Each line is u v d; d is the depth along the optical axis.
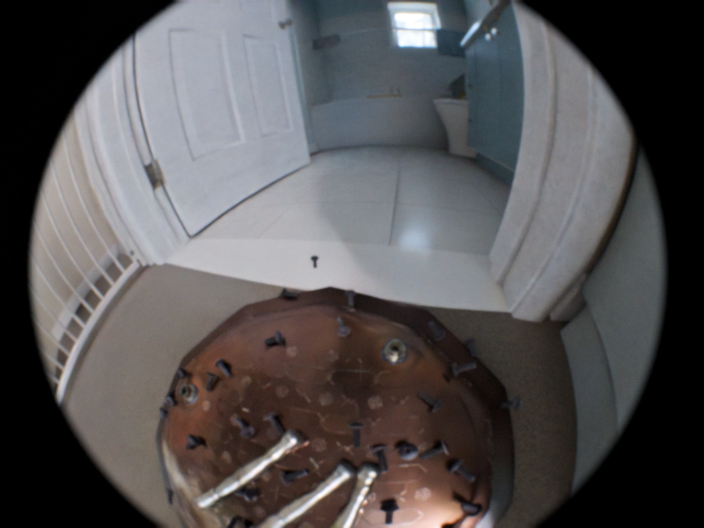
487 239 0.316
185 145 0.355
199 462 0.078
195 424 0.109
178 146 0.335
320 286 0.269
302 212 0.482
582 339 0.099
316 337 0.187
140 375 0.155
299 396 0.142
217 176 0.512
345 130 1.549
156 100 0.188
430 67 1.203
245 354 0.175
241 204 0.650
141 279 0.371
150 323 0.239
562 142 0.070
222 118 0.436
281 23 0.348
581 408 0.057
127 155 0.204
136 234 0.351
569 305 0.135
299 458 0.099
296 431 0.114
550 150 0.090
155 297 0.298
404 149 1.285
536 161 0.113
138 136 0.211
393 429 0.113
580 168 0.059
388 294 0.244
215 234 0.479
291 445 0.098
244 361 0.169
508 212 0.205
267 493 0.070
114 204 0.247
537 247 0.141
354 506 0.060
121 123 0.134
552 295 0.137
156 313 0.259
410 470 0.084
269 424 0.121
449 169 0.745
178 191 0.391
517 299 0.176
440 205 0.440
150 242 0.357
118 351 0.178
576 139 0.051
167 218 0.401
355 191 0.558
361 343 0.177
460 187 0.546
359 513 0.056
